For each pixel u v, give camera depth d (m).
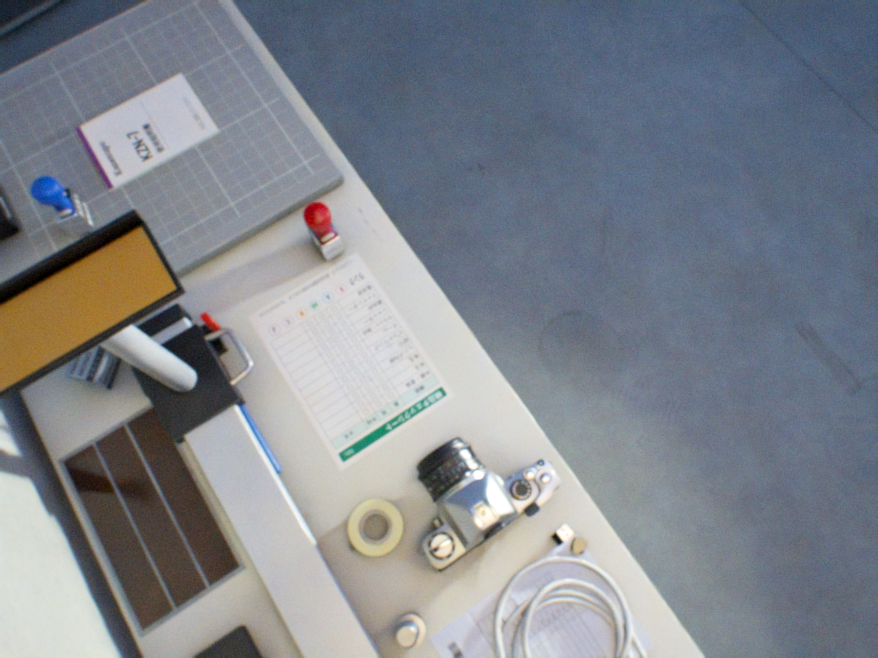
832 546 1.408
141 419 0.732
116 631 0.666
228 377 0.706
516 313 1.592
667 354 1.552
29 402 0.740
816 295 1.591
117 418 0.733
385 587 0.671
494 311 1.594
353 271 0.783
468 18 1.880
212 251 0.775
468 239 1.657
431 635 0.656
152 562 0.683
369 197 0.815
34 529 0.637
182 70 0.855
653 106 1.772
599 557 0.676
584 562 0.669
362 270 0.784
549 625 0.656
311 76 1.826
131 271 0.503
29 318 0.493
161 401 0.694
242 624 0.662
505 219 1.673
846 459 1.466
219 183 0.800
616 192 1.691
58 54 0.869
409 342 0.754
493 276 1.624
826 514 1.429
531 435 0.717
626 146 1.734
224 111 0.833
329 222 0.725
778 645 1.349
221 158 0.811
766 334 1.562
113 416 0.733
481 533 0.601
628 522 1.433
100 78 0.854
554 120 1.764
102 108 0.839
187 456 0.718
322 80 1.821
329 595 0.642
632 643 0.649
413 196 1.699
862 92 1.775
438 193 1.701
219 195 0.795
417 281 0.778
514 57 1.833
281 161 0.808
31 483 0.682
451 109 1.782
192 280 0.784
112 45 0.871
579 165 1.719
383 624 0.660
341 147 1.751
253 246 0.797
